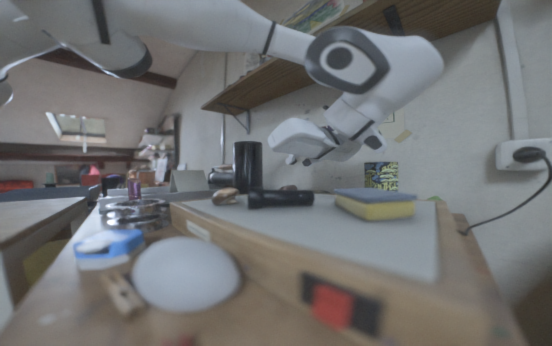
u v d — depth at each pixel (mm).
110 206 258
